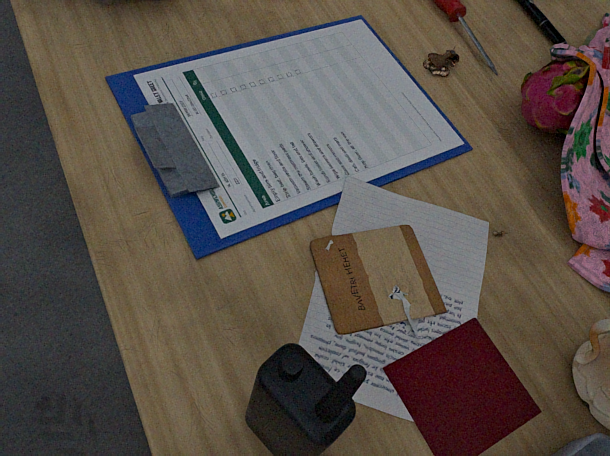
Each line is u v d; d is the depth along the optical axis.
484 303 0.475
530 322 0.472
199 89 0.547
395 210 0.512
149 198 0.475
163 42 0.580
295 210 0.490
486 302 0.476
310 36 0.618
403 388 0.421
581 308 0.489
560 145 0.597
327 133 0.544
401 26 0.662
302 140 0.534
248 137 0.525
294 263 0.465
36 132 1.458
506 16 0.710
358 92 0.583
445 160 0.555
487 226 0.520
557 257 0.515
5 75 1.544
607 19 0.727
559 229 0.533
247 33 0.609
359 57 0.613
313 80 0.581
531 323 0.472
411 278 0.471
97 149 0.493
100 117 0.513
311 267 0.465
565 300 0.490
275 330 0.430
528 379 0.444
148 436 0.375
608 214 0.519
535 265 0.505
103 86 0.534
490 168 0.561
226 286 0.443
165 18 0.600
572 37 0.710
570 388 0.446
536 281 0.496
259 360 0.415
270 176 0.504
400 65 0.619
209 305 0.432
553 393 0.441
